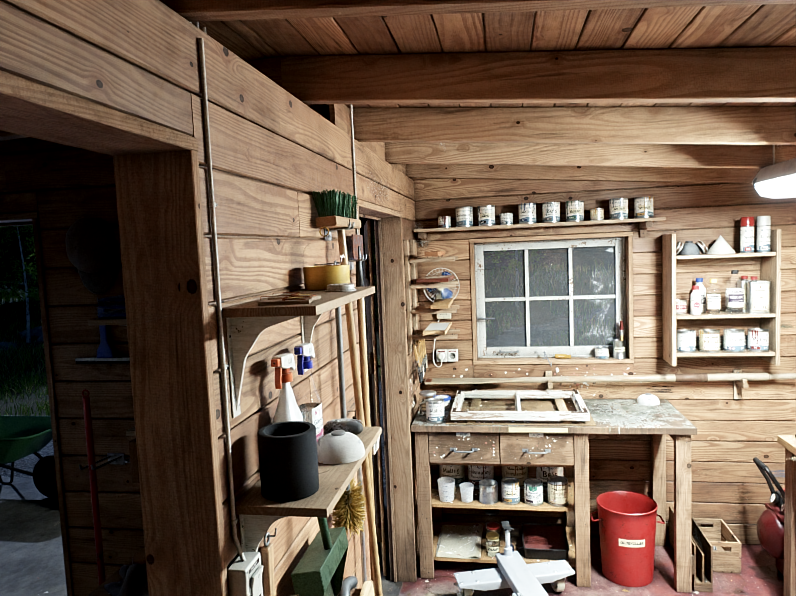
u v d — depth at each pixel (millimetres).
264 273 1360
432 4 976
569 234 3626
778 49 1478
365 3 991
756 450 3543
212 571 1106
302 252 1622
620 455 3681
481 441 3258
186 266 1060
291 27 1464
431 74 1627
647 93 1538
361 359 2135
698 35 1425
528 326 3812
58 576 3578
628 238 3555
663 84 1530
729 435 3563
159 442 1101
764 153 2695
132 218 1070
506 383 3762
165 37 980
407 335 3327
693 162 2749
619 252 3674
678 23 1353
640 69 1536
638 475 3674
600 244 3689
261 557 1301
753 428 3536
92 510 2113
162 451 1101
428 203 3744
